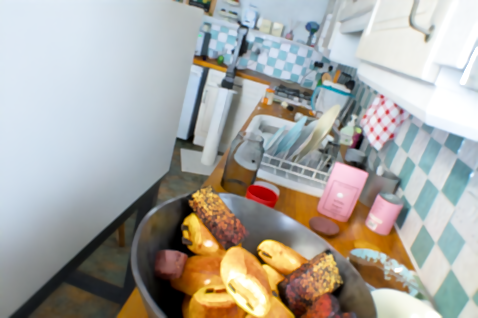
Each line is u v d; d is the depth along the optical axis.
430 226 0.908
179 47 0.969
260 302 0.375
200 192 0.533
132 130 0.841
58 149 0.574
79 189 0.685
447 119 0.456
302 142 1.265
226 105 3.200
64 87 0.536
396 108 1.292
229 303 0.403
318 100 2.341
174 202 0.521
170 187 2.836
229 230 0.512
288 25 3.867
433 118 0.461
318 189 1.176
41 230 0.596
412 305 0.621
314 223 0.947
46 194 0.579
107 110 0.693
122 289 1.453
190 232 0.515
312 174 1.322
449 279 0.751
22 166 0.497
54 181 0.591
